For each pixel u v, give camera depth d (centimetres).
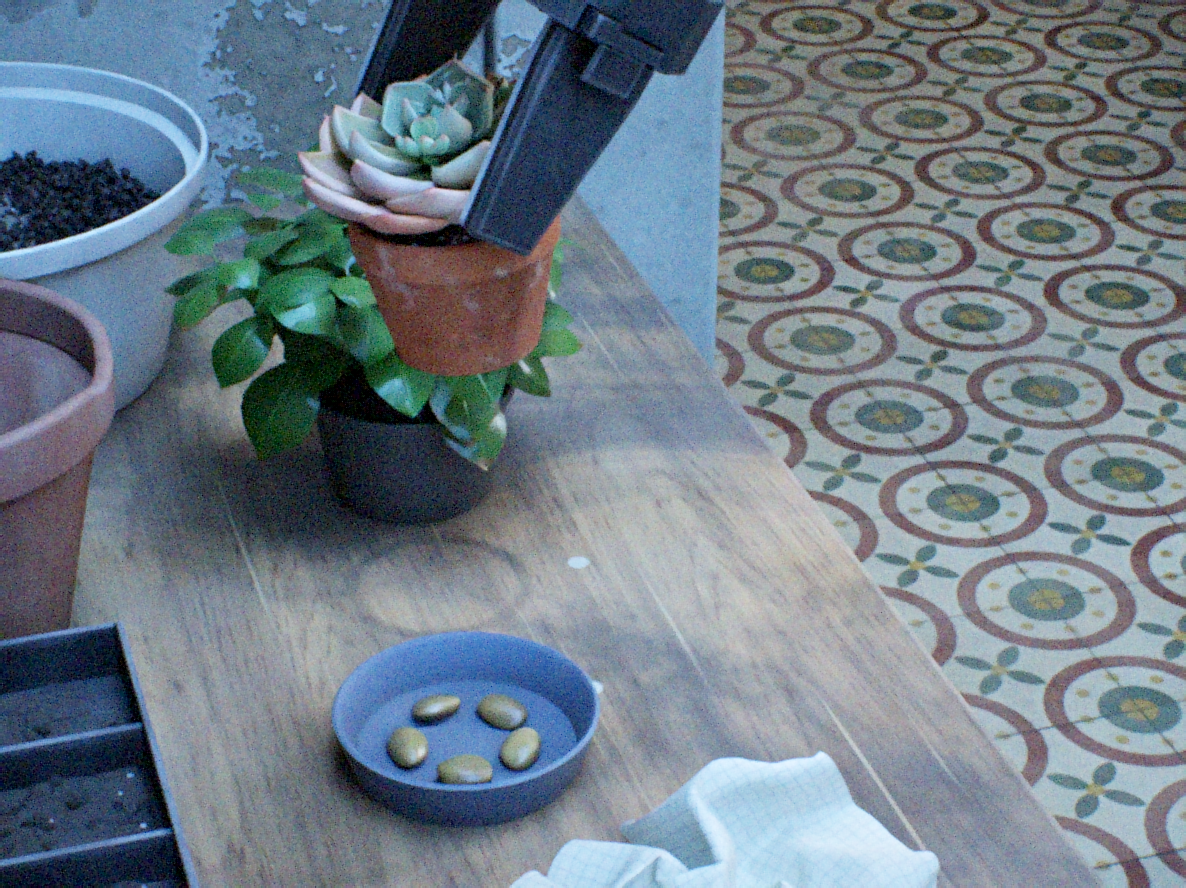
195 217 109.8
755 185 349.4
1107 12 408.3
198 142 119.7
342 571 106.6
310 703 98.5
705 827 86.0
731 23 403.4
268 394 105.3
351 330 101.4
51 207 121.2
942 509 275.7
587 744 93.1
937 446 287.5
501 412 106.4
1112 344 309.1
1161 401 296.8
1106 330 312.3
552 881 85.1
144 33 138.1
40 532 95.6
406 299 70.7
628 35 64.2
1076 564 266.2
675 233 152.5
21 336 102.7
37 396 102.2
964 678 248.3
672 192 151.1
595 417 118.1
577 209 138.0
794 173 352.9
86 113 126.0
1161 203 344.7
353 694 96.0
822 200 345.2
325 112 143.7
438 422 104.9
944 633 255.0
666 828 87.9
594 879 85.9
